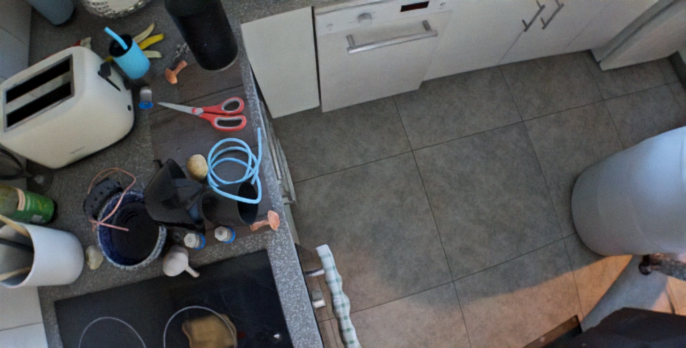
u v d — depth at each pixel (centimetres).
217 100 79.0
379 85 152.0
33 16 86.4
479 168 169.7
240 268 71.4
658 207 105.7
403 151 171.5
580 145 172.3
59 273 63.7
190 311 69.5
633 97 178.9
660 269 147.7
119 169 75.9
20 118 62.4
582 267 159.3
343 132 173.4
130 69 72.4
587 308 155.0
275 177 76.2
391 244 162.8
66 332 68.0
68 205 74.6
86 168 76.3
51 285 64.7
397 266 160.8
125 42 69.0
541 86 179.1
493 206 166.0
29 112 62.2
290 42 108.7
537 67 181.5
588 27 142.1
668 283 156.5
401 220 164.9
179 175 72.7
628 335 123.5
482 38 135.4
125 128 74.6
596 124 174.9
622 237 129.6
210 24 65.9
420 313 156.4
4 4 76.8
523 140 172.7
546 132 173.7
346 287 159.1
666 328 114.0
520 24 129.6
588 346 130.1
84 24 85.0
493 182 168.3
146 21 84.4
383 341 154.1
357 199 167.0
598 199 139.6
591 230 148.0
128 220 72.9
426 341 153.8
